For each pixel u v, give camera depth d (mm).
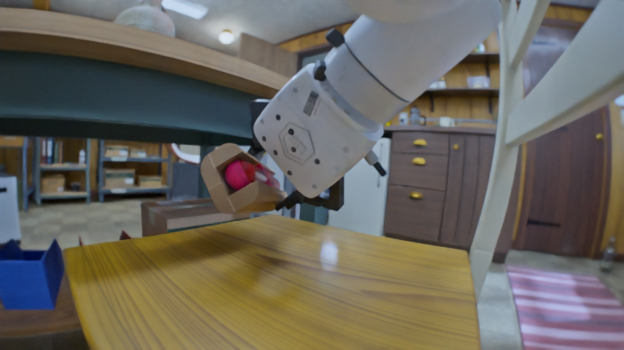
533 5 112
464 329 134
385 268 261
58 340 392
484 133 1274
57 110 225
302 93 200
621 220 735
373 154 211
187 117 394
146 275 192
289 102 211
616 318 292
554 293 712
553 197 1257
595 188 962
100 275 168
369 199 1845
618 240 738
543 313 598
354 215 1929
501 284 960
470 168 1363
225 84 434
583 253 1004
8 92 158
